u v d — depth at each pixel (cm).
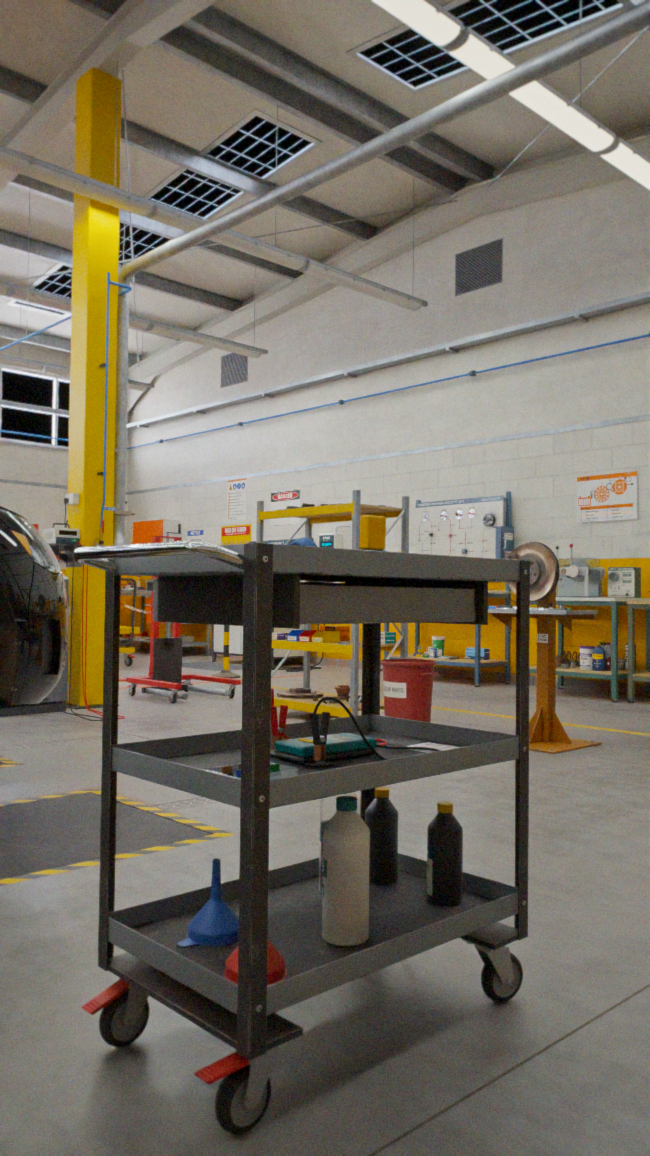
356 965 147.0
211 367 1247.3
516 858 182.6
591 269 817.5
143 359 1378.3
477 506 887.8
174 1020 171.1
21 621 302.9
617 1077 152.5
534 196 851.5
